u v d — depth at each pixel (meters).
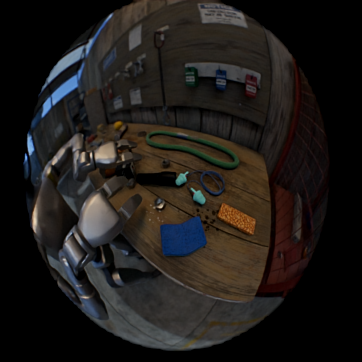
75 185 1.650
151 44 0.312
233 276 0.131
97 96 0.854
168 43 0.288
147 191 0.319
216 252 0.182
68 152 0.203
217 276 0.142
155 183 0.322
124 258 0.811
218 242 0.197
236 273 0.134
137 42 0.308
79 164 0.186
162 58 0.371
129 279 0.284
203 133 0.571
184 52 0.305
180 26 0.181
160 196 0.303
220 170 0.356
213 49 0.235
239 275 0.128
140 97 0.631
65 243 0.053
